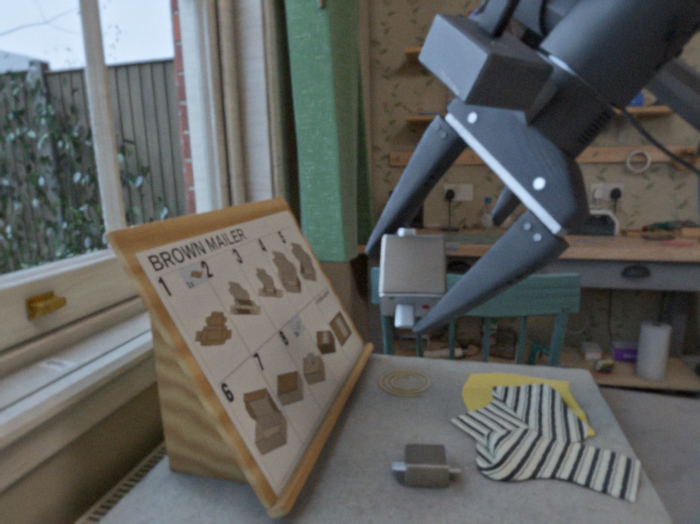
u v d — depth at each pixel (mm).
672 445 655
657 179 2122
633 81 219
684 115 482
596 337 2341
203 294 535
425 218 2422
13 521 517
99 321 738
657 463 617
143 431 737
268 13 1119
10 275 624
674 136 2068
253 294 630
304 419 601
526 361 2151
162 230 523
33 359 623
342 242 1143
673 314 2102
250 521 487
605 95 222
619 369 2038
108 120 769
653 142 508
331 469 569
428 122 2291
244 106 1165
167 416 553
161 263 496
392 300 310
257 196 1209
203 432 544
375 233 338
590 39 215
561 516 482
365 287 2362
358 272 2199
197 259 555
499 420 657
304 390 634
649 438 674
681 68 444
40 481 552
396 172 2407
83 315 726
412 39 2249
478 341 2405
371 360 882
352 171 1204
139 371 702
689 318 2215
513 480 535
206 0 1036
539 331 2404
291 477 521
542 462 561
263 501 477
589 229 2090
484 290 266
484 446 602
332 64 1074
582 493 514
